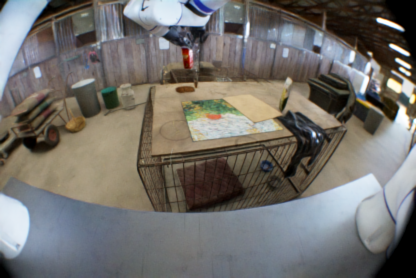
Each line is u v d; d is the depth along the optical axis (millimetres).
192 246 243
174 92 898
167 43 3026
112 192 1150
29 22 165
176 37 579
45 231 204
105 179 1257
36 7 154
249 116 660
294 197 1083
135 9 398
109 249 219
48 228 213
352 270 108
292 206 298
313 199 302
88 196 1079
